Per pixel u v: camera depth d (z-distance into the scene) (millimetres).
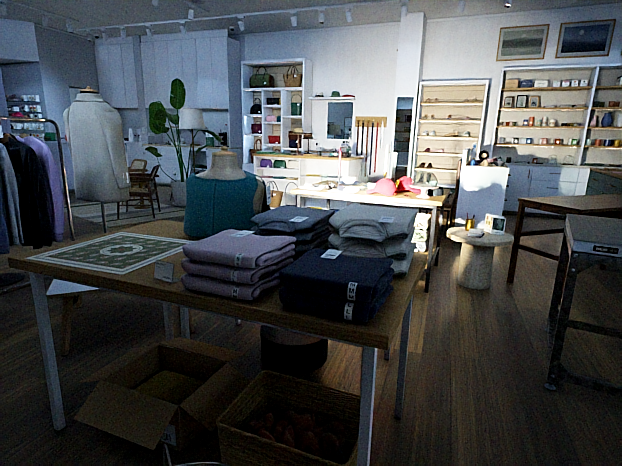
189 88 8335
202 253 1118
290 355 2038
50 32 8137
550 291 3311
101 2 6432
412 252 1544
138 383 1829
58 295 2070
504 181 4473
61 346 2173
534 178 6378
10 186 2410
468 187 4629
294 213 1578
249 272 1082
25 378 1983
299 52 7757
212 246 1159
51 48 8188
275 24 7362
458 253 4334
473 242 3108
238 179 1646
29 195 2597
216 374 1697
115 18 7320
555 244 4826
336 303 994
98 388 1608
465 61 6719
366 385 1037
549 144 6337
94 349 2254
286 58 7883
